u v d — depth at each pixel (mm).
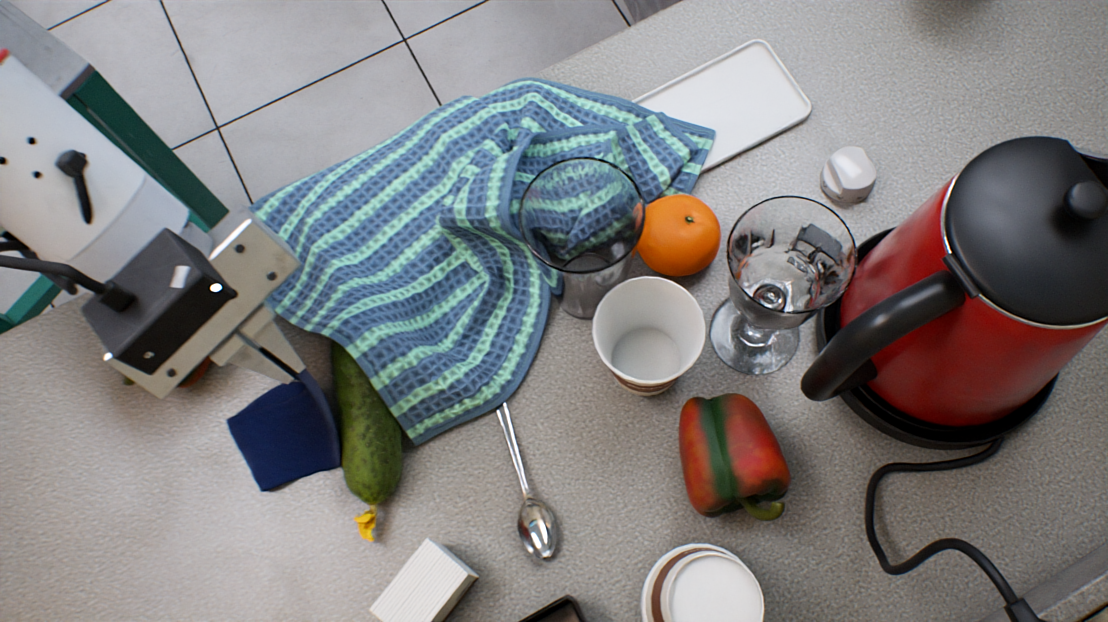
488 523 710
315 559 710
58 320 791
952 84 807
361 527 693
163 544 722
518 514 701
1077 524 681
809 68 822
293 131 1892
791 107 807
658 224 729
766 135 794
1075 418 707
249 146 1888
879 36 828
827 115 806
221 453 743
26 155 508
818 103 810
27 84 514
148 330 497
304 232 783
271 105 1916
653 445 721
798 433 717
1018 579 672
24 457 753
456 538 708
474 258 772
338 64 1938
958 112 798
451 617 690
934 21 829
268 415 743
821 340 722
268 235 600
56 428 759
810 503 699
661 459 717
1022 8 828
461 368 721
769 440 651
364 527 694
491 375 737
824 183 777
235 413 753
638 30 847
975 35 822
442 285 772
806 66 823
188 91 1941
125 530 728
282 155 1876
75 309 793
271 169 1867
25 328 790
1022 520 685
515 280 769
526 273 767
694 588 546
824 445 713
